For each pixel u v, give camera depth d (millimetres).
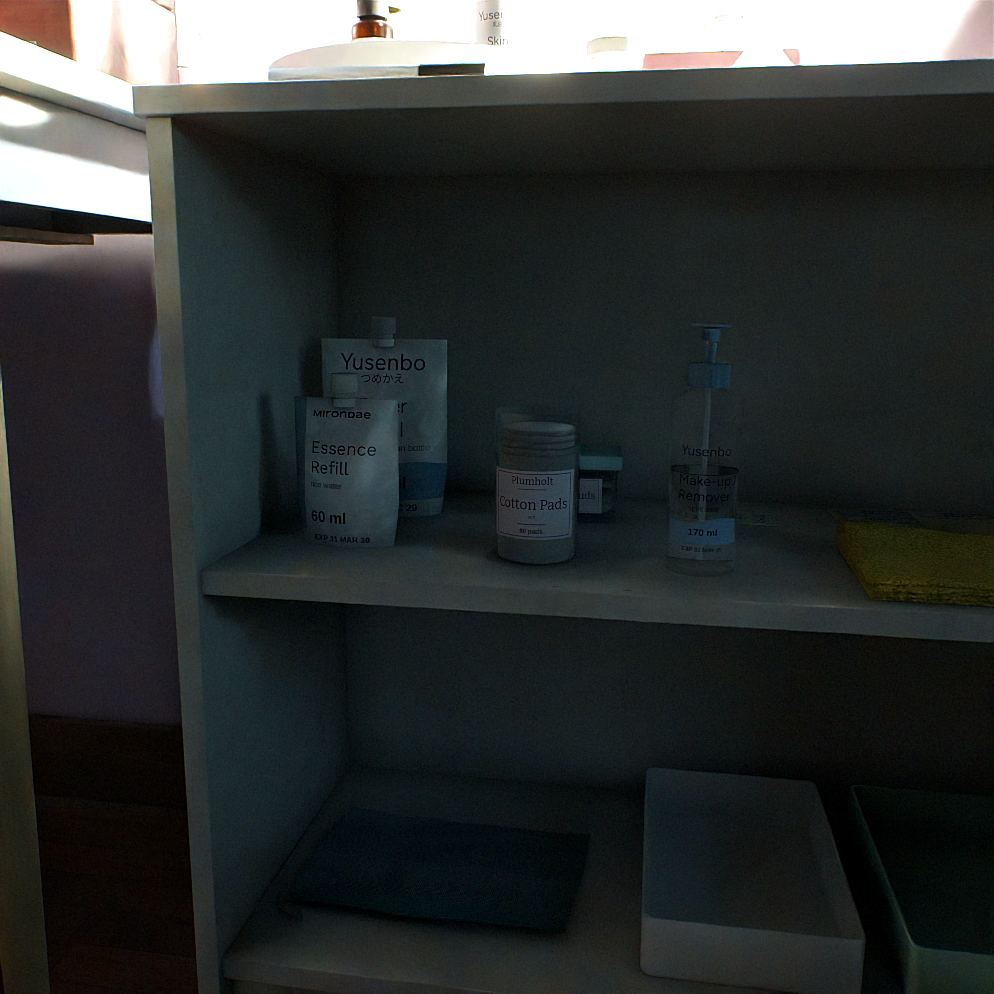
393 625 1014
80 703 1141
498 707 1012
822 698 952
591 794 996
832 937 699
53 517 1098
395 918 796
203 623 693
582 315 918
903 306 869
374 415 734
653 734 989
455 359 947
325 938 770
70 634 1125
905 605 618
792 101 556
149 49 754
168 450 664
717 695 969
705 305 898
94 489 1082
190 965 870
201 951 741
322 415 744
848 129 647
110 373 1051
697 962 719
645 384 921
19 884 660
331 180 922
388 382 836
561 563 707
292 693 875
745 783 934
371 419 735
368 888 807
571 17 903
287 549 742
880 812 917
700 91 555
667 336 909
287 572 681
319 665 945
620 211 894
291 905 794
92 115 709
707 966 718
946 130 648
